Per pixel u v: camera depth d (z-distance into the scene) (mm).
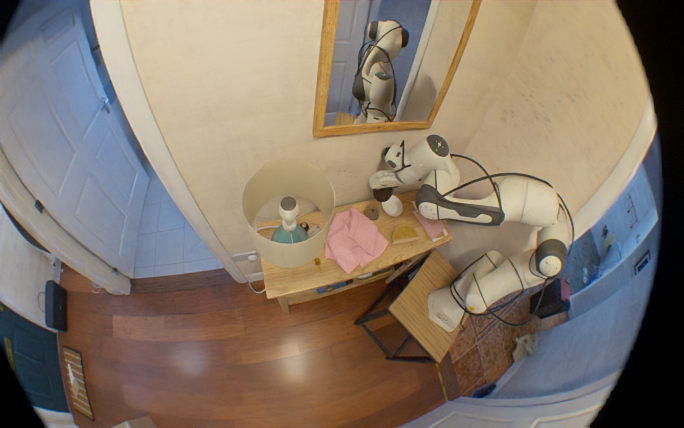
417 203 563
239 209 829
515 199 378
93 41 862
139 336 1106
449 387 1103
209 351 1189
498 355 1194
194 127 501
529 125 561
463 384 1100
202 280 1463
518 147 639
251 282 1515
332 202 617
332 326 1396
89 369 727
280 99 524
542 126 498
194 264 1523
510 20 397
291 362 1232
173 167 556
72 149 751
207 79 419
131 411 701
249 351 1240
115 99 1402
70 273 1141
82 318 970
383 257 871
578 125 326
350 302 1501
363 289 1560
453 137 845
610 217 1434
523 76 524
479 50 502
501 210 392
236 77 442
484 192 869
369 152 780
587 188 320
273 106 534
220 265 1552
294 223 679
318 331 1370
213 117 501
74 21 453
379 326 1408
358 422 1000
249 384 1107
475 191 928
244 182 721
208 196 719
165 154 511
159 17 269
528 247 621
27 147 320
